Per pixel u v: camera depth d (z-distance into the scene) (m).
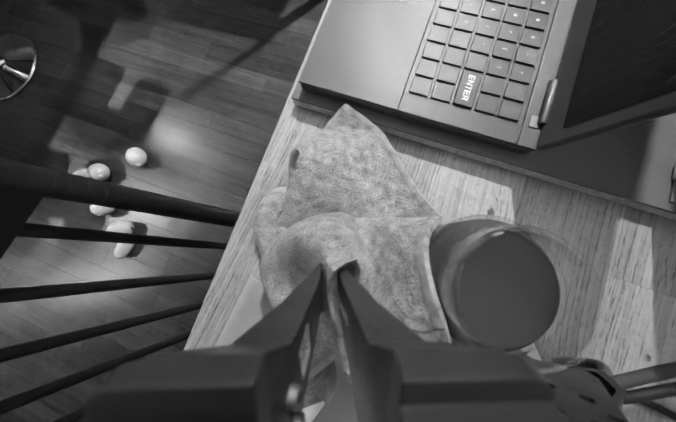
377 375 0.058
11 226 0.208
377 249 0.186
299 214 0.215
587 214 0.226
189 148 1.104
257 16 1.180
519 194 0.233
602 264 0.218
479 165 0.241
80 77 1.215
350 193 0.220
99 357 0.996
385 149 0.232
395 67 0.231
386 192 0.229
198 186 1.072
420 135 0.235
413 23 0.237
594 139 0.221
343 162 0.218
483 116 0.217
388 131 0.248
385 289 0.161
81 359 1.001
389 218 0.198
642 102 0.144
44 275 1.071
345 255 0.111
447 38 0.232
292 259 0.165
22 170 0.200
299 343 0.073
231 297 0.242
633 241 0.219
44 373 1.006
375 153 0.230
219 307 0.241
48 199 1.126
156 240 0.343
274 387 0.053
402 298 0.144
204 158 1.090
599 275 0.217
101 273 1.050
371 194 0.227
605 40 0.182
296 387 0.065
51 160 1.157
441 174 0.243
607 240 0.221
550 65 0.219
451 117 0.219
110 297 1.031
